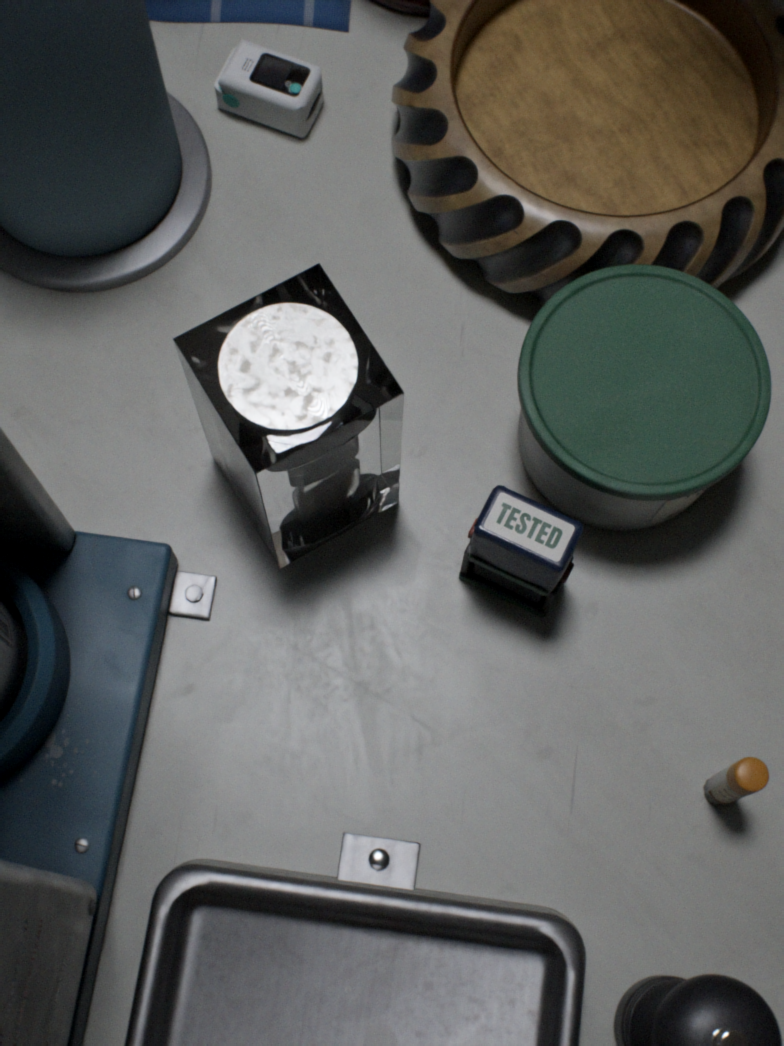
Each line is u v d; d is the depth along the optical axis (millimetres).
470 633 712
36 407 746
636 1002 620
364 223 788
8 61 595
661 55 784
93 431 743
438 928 659
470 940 659
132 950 658
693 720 701
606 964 662
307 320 600
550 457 661
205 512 730
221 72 791
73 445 740
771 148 728
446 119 730
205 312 767
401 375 758
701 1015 538
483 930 639
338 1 834
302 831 678
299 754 690
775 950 666
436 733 695
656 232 711
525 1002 651
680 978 624
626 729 698
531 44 784
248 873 639
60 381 751
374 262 780
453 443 746
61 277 762
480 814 683
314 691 700
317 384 591
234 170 796
